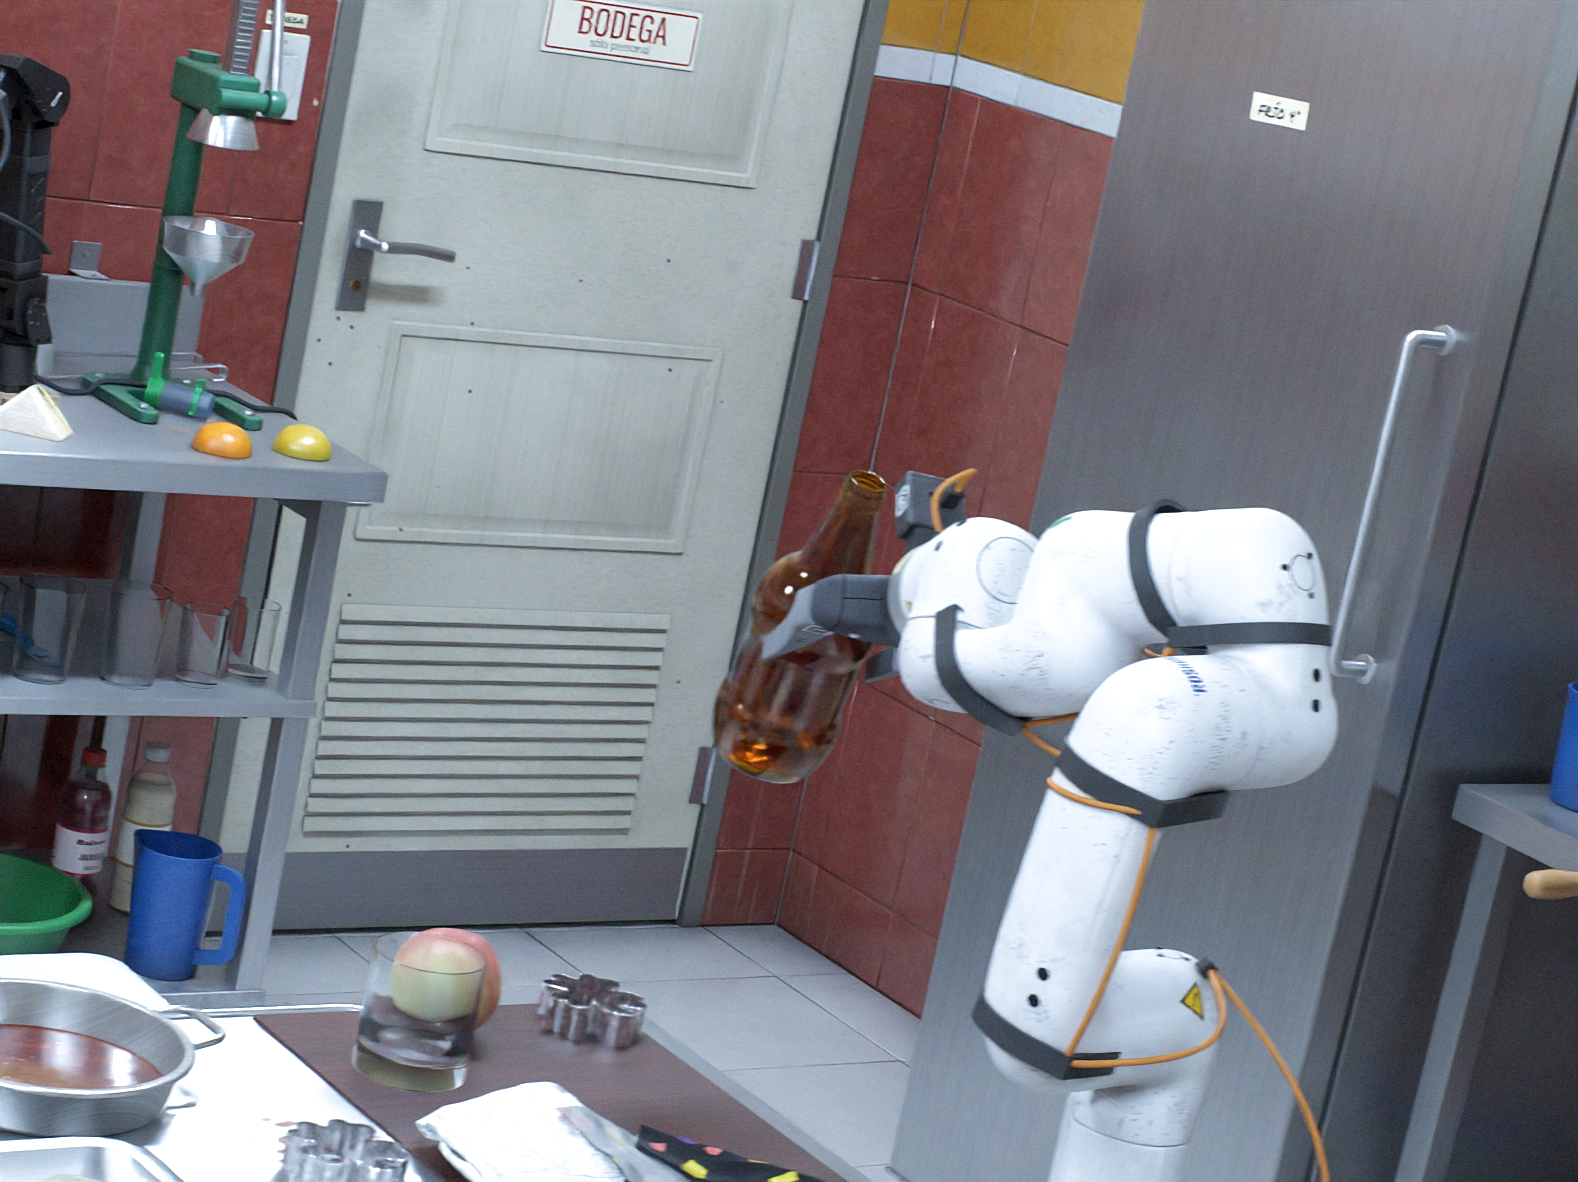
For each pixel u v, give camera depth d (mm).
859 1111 5163
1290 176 4062
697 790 5732
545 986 2750
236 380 5070
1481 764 4022
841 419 5678
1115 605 2243
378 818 5415
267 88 4952
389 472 5252
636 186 5346
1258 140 4104
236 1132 2436
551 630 5491
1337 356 3994
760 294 5526
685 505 5558
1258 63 4108
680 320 5459
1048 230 5413
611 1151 2446
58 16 4769
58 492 4969
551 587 5470
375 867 5439
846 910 5753
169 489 4378
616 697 5590
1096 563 2250
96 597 4887
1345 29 4000
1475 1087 4177
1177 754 2106
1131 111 4277
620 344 5406
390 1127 2489
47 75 4343
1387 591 3923
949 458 5583
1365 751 3941
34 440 4327
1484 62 3835
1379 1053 4068
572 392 5384
